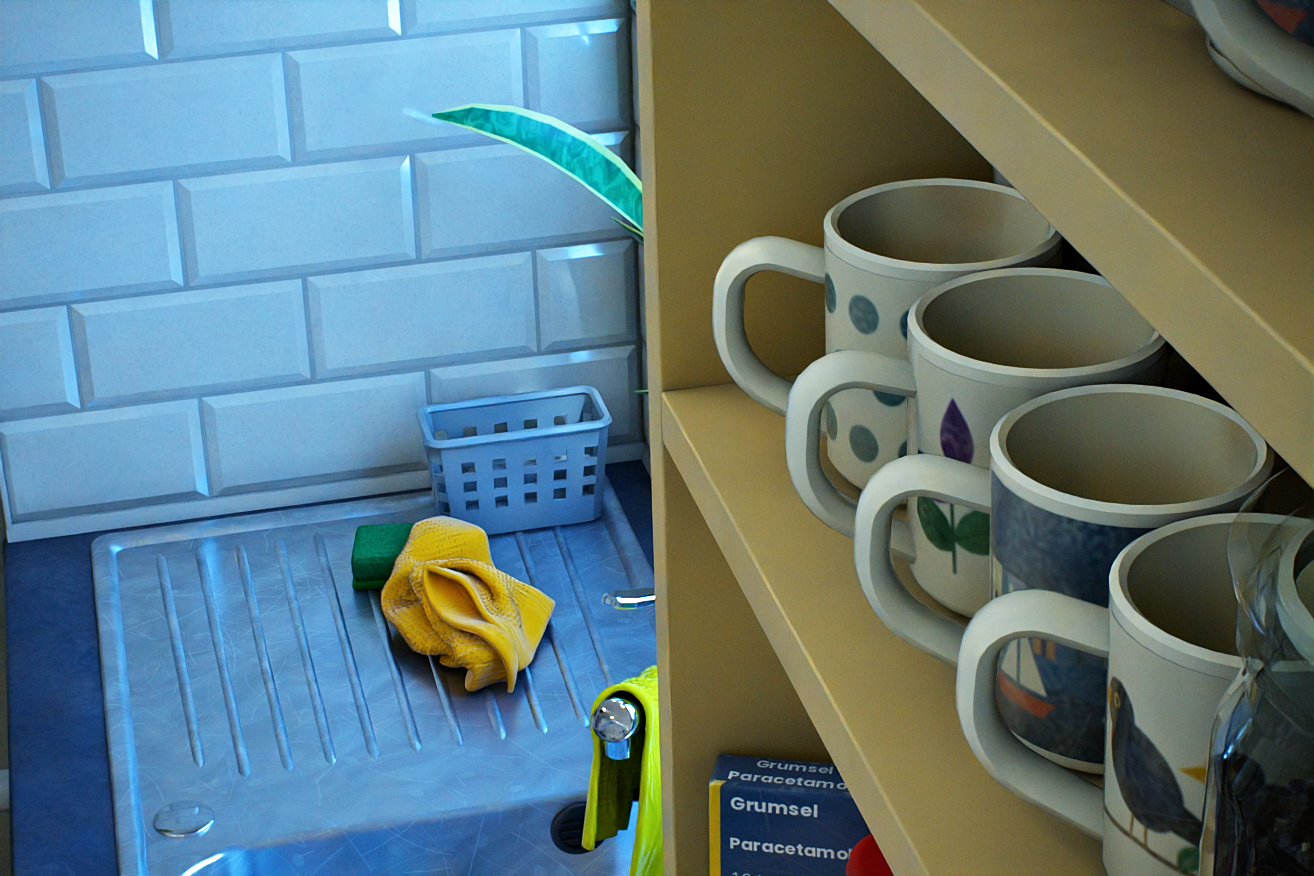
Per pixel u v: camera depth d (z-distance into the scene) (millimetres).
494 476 2367
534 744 2090
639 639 2230
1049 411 639
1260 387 384
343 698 2160
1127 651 548
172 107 2268
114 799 2026
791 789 866
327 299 2380
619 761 1922
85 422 2379
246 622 2275
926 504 683
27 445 2374
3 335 2323
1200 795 545
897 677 669
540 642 2231
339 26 2271
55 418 2373
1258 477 598
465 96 2326
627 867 2050
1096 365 649
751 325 822
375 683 2179
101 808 2021
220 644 2239
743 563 739
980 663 569
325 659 2216
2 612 2450
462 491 2367
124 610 2299
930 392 667
